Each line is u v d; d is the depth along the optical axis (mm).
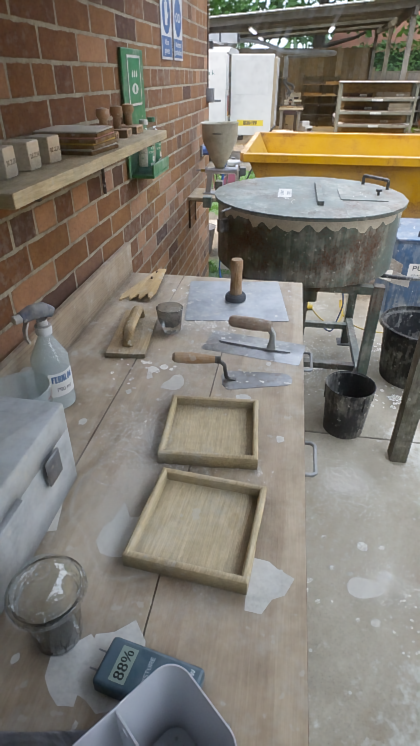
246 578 691
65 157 1033
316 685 1393
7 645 639
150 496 825
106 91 1531
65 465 846
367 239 2090
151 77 1984
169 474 881
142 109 1862
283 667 615
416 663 1446
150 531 787
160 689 494
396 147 5012
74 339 1363
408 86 9317
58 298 1327
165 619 669
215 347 1335
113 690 571
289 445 984
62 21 1212
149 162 1805
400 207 2134
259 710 574
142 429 1028
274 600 694
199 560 741
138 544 765
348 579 1686
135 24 1739
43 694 588
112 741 465
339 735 1288
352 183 2605
